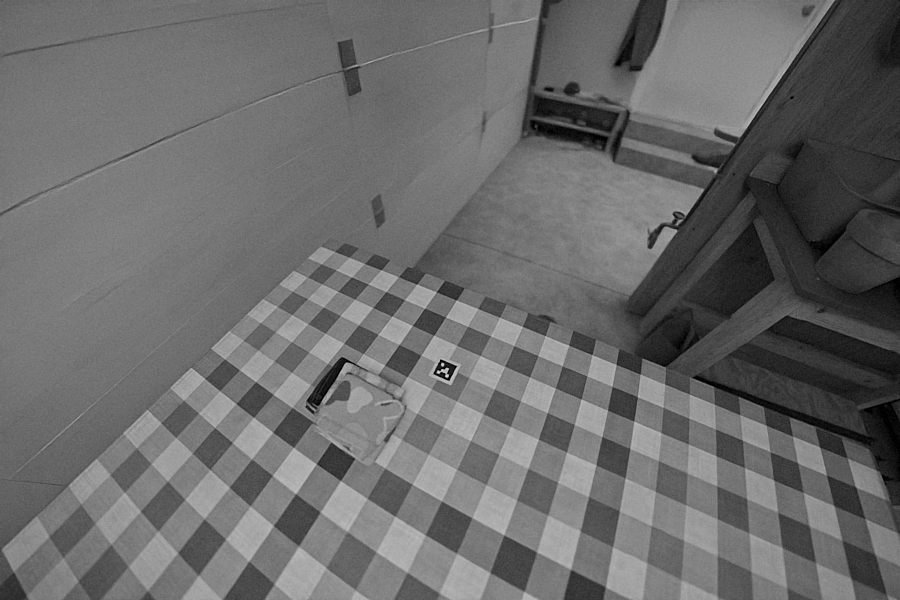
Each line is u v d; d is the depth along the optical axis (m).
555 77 2.811
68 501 0.386
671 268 1.271
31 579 0.325
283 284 0.681
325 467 0.441
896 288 0.548
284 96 0.661
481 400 0.517
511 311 0.639
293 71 0.654
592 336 1.472
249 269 0.758
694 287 1.280
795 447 0.451
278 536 0.379
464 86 1.467
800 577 0.341
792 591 0.333
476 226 2.010
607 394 0.522
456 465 0.449
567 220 2.082
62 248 0.408
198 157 0.547
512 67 1.992
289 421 0.484
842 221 0.562
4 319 0.371
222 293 0.706
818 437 0.460
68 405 0.474
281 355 0.563
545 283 1.693
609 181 2.479
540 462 0.451
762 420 0.483
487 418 0.497
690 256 1.188
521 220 2.064
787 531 0.376
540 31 2.239
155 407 0.487
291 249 0.873
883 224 0.505
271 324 0.609
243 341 0.581
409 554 0.373
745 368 1.271
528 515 0.404
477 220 2.053
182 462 0.432
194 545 0.365
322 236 0.978
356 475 0.436
